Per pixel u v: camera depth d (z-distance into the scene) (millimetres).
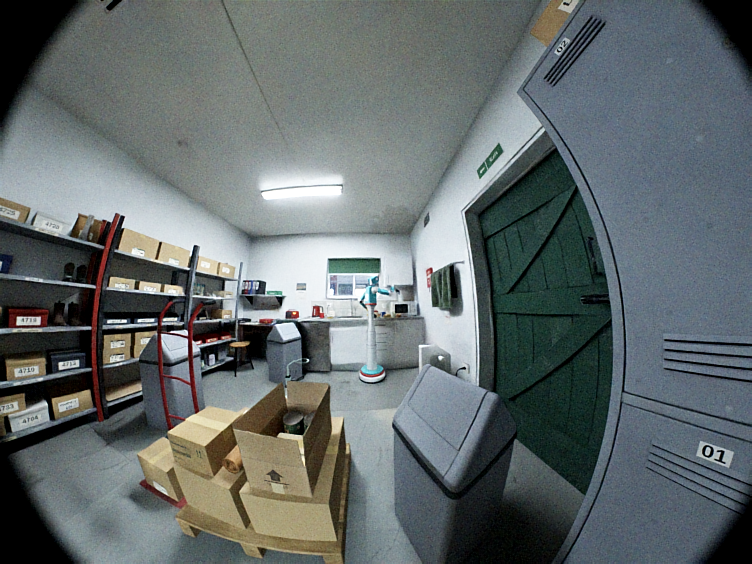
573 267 553
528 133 550
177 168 939
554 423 527
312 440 414
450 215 1559
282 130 991
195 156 919
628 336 130
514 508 330
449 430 345
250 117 797
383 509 439
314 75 634
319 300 2882
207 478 239
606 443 113
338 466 500
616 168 126
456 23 353
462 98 798
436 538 203
